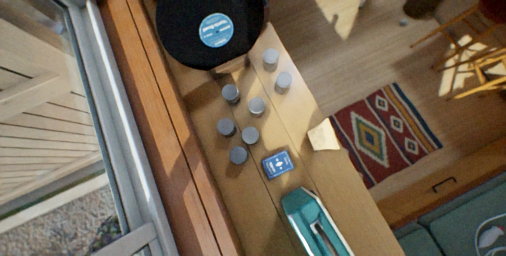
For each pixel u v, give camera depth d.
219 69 0.551
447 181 1.025
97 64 0.427
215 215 0.362
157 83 0.434
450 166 1.166
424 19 1.517
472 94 1.363
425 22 1.510
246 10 0.423
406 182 1.245
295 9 1.584
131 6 0.481
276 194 0.507
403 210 0.959
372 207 0.491
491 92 1.272
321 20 1.550
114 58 0.444
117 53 0.452
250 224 0.493
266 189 0.511
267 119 0.555
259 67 0.594
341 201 0.497
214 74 0.553
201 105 0.573
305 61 1.472
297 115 0.554
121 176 0.346
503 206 0.775
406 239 0.768
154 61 0.443
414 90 1.386
